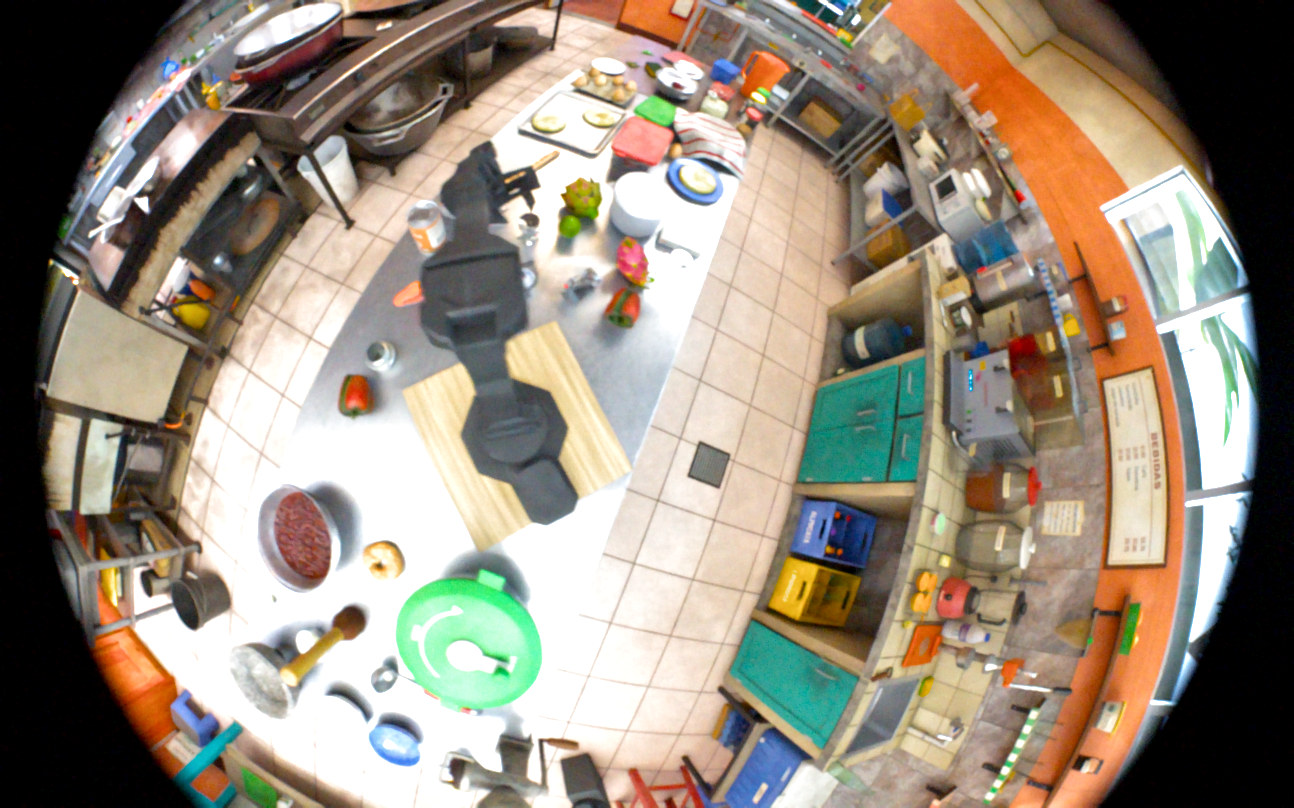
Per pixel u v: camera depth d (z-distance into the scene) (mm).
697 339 1902
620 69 1029
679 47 2091
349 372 595
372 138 1144
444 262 294
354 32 734
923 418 1209
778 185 2440
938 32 1246
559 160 844
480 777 372
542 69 2014
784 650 1319
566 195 752
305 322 1262
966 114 1528
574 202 759
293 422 1174
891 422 1385
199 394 937
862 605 1596
